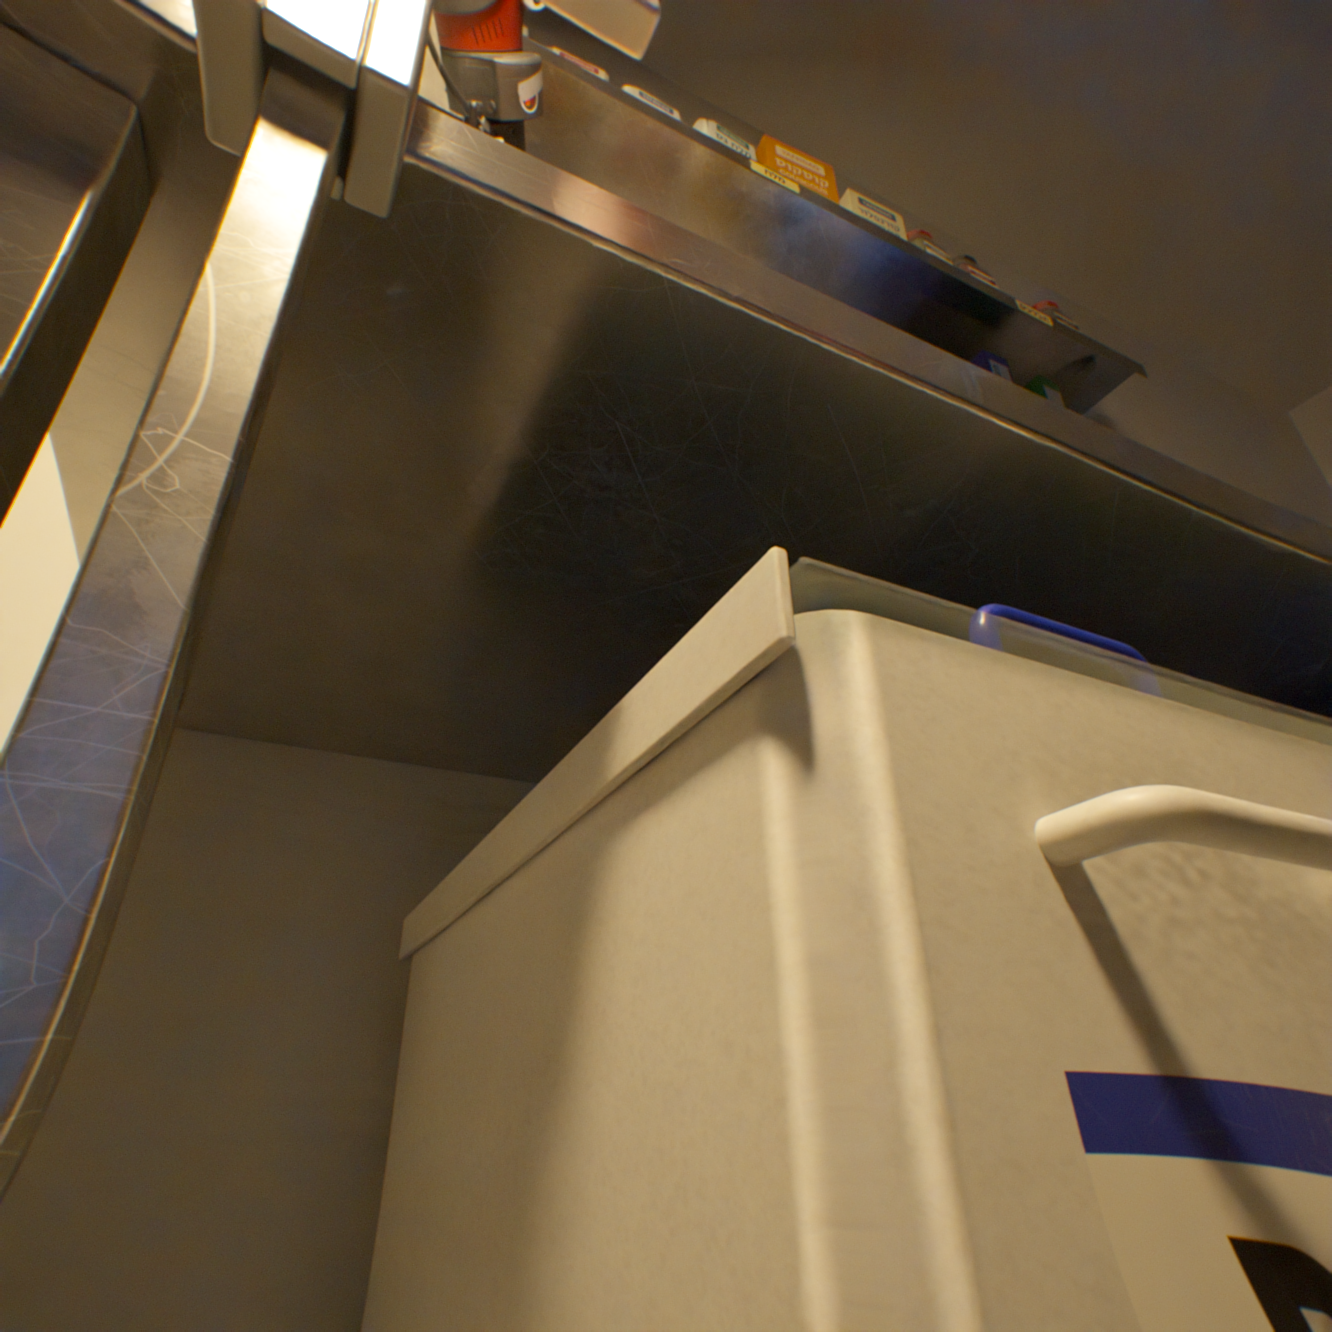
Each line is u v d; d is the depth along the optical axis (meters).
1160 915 0.265
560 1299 0.305
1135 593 0.611
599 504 0.515
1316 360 2.616
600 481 0.496
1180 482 0.528
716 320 0.399
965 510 0.525
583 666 0.698
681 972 0.273
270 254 0.224
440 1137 0.500
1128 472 0.500
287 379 0.428
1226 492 0.554
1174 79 1.929
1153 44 1.872
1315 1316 0.219
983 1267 0.184
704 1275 0.227
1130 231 2.214
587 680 0.721
